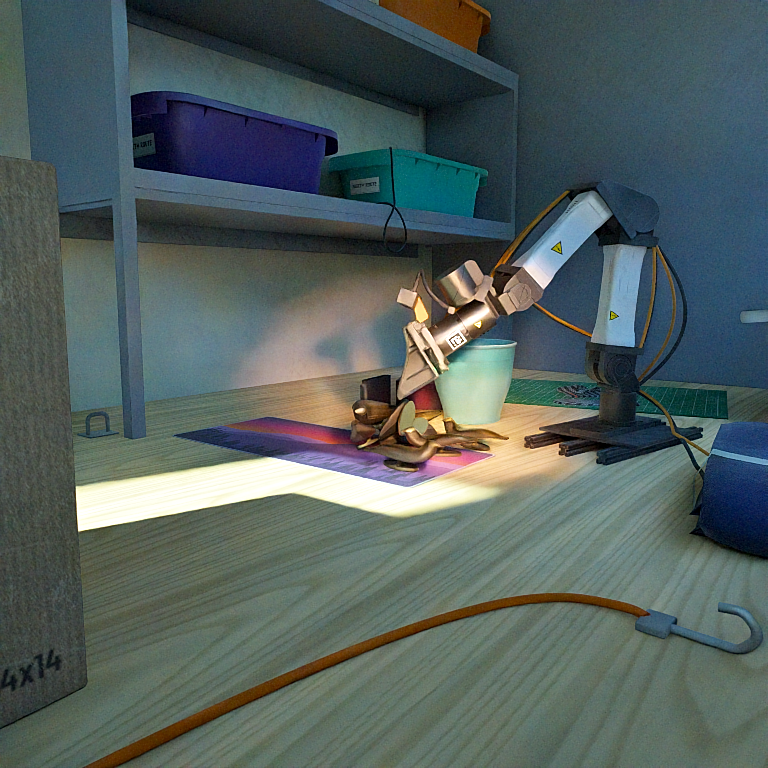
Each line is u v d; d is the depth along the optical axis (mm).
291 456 1145
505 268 1171
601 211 1153
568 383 2014
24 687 445
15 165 415
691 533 780
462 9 2065
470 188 2191
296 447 1209
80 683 477
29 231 425
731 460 809
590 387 1932
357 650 522
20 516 434
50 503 450
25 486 436
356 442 1249
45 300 437
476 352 1360
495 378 1382
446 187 2093
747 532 704
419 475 1028
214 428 1374
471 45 2138
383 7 1886
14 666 439
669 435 1189
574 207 1161
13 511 431
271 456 1145
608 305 1195
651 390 1875
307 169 1645
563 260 1158
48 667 457
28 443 435
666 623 559
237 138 1472
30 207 424
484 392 1384
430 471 1050
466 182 2163
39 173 427
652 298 1173
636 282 1192
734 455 829
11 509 430
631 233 1153
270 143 1541
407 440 1191
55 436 449
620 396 1209
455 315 1151
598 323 1220
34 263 429
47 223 434
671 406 1620
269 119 1508
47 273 436
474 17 2119
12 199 415
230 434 1318
